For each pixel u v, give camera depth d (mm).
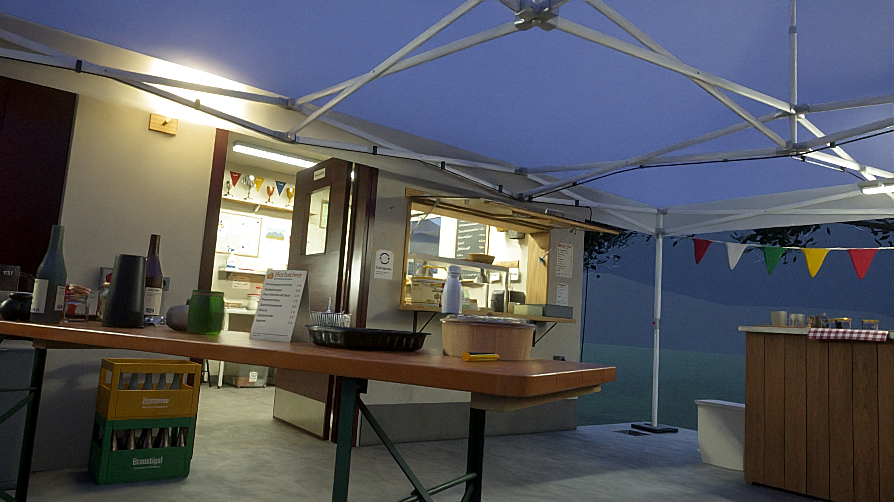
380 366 847
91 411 3112
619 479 3598
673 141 4706
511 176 4752
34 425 2044
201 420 4601
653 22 3442
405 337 1173
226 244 7245
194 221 3472
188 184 3462
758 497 3391
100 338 1159
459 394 4588
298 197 5012
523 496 3085
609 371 1106
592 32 2150
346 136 3870
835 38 3571
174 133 3411
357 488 3027
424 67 3476
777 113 3217
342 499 873
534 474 3579
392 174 4319
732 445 4131
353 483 3115
